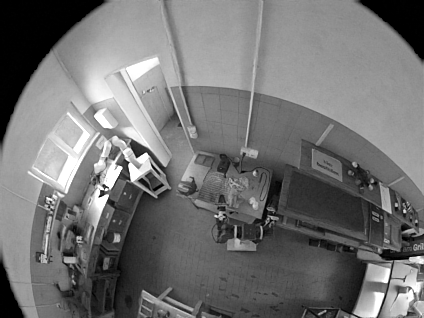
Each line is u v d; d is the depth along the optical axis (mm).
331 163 912
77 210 1152
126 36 276
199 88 805
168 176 2492
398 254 1357
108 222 1610
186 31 358
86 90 698
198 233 2173
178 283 1917
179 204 2321
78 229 1235
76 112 827
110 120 1216
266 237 985
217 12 236
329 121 716
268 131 1052
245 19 271
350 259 1958
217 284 1927
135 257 2021
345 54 256
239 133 1188
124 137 1758
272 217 1137
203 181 1499
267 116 910
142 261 2006
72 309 704
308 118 781
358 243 1448
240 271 1991
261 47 429
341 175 881
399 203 781
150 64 1522
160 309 1107
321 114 700
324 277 1897
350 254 1989
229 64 585
